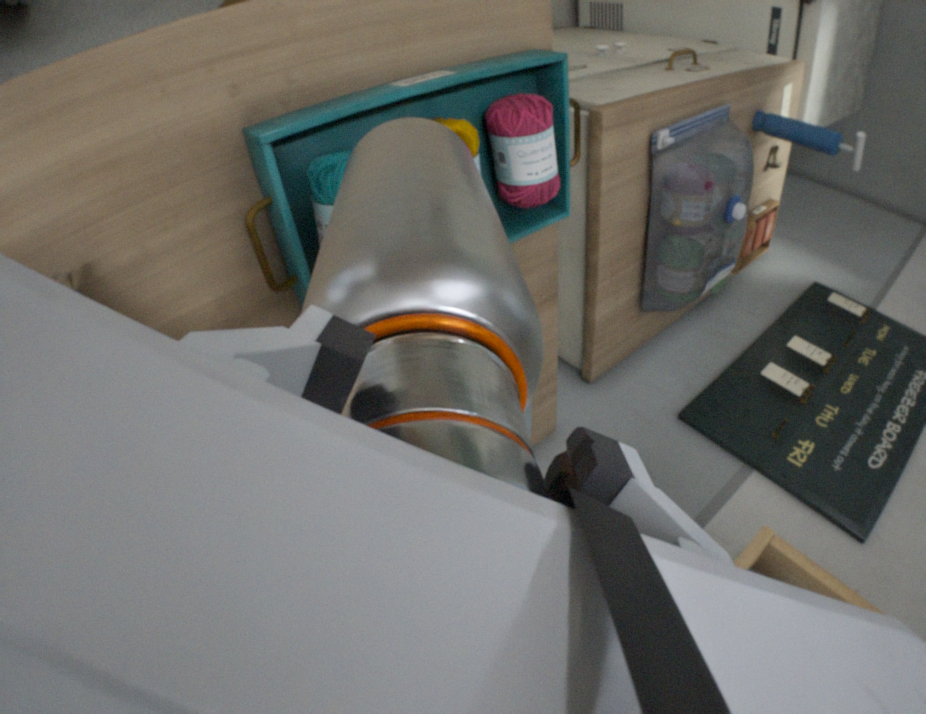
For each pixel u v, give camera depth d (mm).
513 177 533
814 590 452
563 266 969
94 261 362
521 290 139
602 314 960
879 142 1492
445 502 52
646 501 96
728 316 1201
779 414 935
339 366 90
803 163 1784
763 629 57
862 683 55
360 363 90
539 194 544
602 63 970
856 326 1100
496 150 523
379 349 118
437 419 98
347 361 90
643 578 50
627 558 53
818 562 715
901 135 1414
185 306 434
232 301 463
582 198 839
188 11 934
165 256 401
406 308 122
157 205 376
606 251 870
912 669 63
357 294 124
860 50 1217
